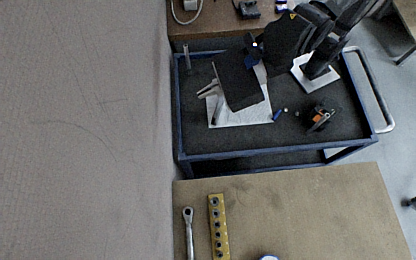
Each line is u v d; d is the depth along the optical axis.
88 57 0.233
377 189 0.655
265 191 0.654
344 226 0.619
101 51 0.266
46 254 0.151
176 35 0.878
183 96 0.828
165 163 0.597
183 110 0.807
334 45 0.689
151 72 0.529
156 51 0.618
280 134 0.772
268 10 0.919
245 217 0.628
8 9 0.139
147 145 0.432
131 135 0.345
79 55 0.216
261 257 0.564
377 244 0.602
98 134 0.239
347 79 0.847
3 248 0.121
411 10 1.849
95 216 0.218
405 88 1.832
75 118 0.199
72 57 0.204
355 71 1.894
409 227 1.447
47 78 0.168
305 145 0.729
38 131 0.154
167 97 0.736
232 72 0.441
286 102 0.818
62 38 0.191
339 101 0.819
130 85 0.363
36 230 0.144
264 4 0.931
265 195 0.650
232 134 0.772
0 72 0.129
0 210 0.121
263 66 0.425
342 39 0.663
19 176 0.135
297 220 0.625
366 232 0.613
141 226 0.352
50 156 0.163
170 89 0.825
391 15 2.128
